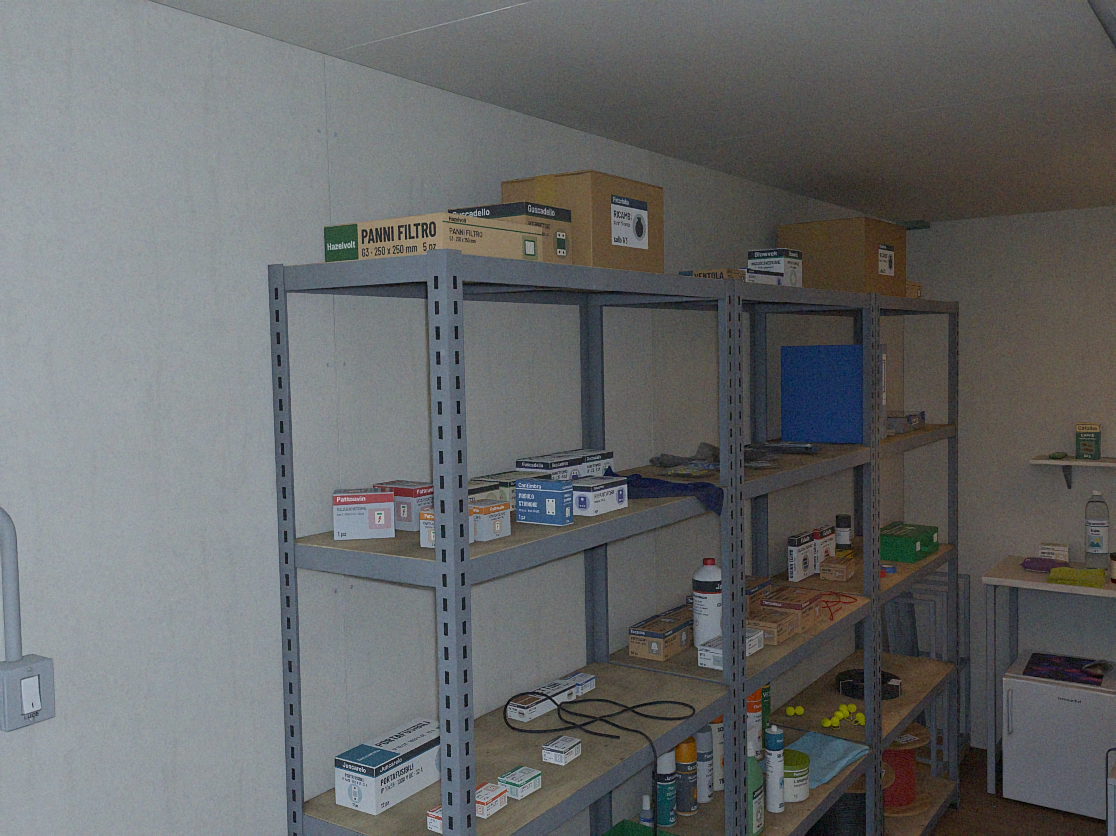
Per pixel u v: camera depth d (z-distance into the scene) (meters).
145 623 1.605
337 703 1.936
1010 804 4.175
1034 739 4.108
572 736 2.142
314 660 1.887
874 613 3.258
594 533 1.913
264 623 1.792
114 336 1.554
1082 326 4.400
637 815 2.836
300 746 1.857
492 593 2.313
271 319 1.781
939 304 3.820
